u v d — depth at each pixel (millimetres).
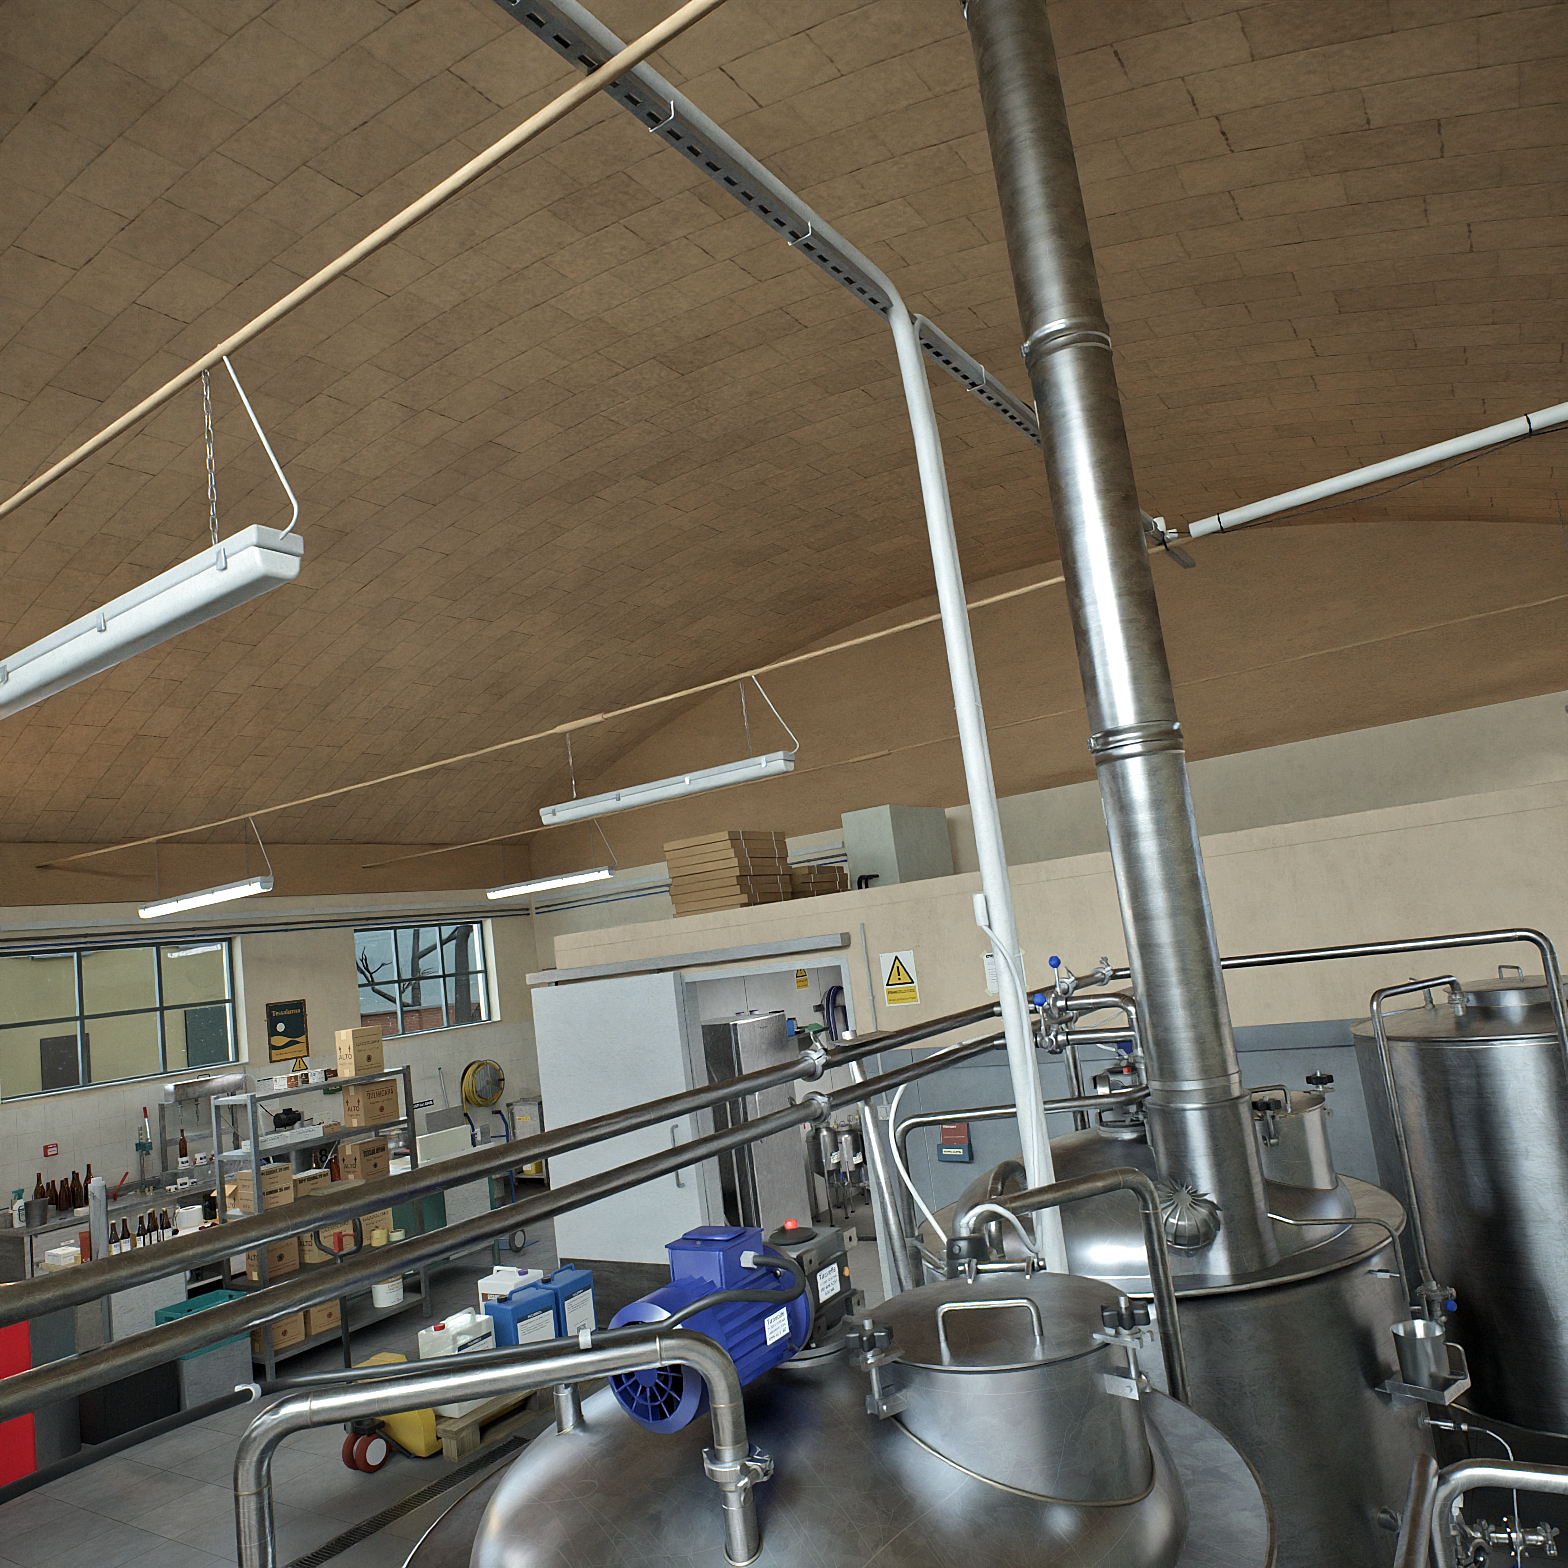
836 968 10107
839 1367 1553
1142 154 4061
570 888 12973
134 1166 9115
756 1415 1465
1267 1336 2331
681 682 11357
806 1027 9276
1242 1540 1387
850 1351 1595
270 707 8881
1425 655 8348
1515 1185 3447
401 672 9169
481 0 3398
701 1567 1258
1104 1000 2882
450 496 6981
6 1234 7856
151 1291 6660
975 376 2685
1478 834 4604
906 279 5107
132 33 3448
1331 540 8735
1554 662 7902
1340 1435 2329
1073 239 2735
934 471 2300
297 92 3754
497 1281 6329
